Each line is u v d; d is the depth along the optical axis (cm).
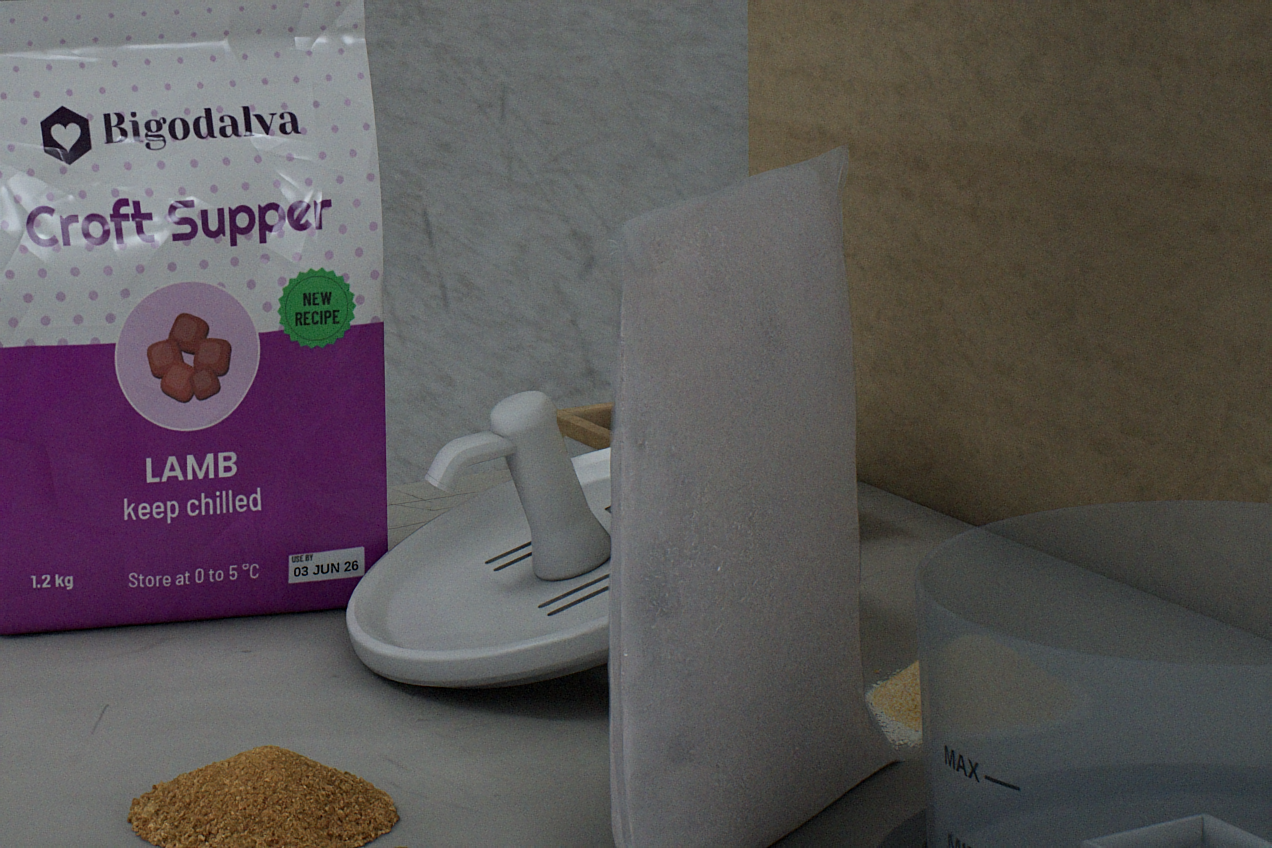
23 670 145.7
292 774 127.0
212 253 148.2
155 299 147.8
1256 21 141.2
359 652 143.6
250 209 148.8
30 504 148.7
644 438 116.5
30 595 149.5
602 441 161.3
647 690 117.8
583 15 194.6
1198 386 146.6
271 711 139.8
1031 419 157.4
